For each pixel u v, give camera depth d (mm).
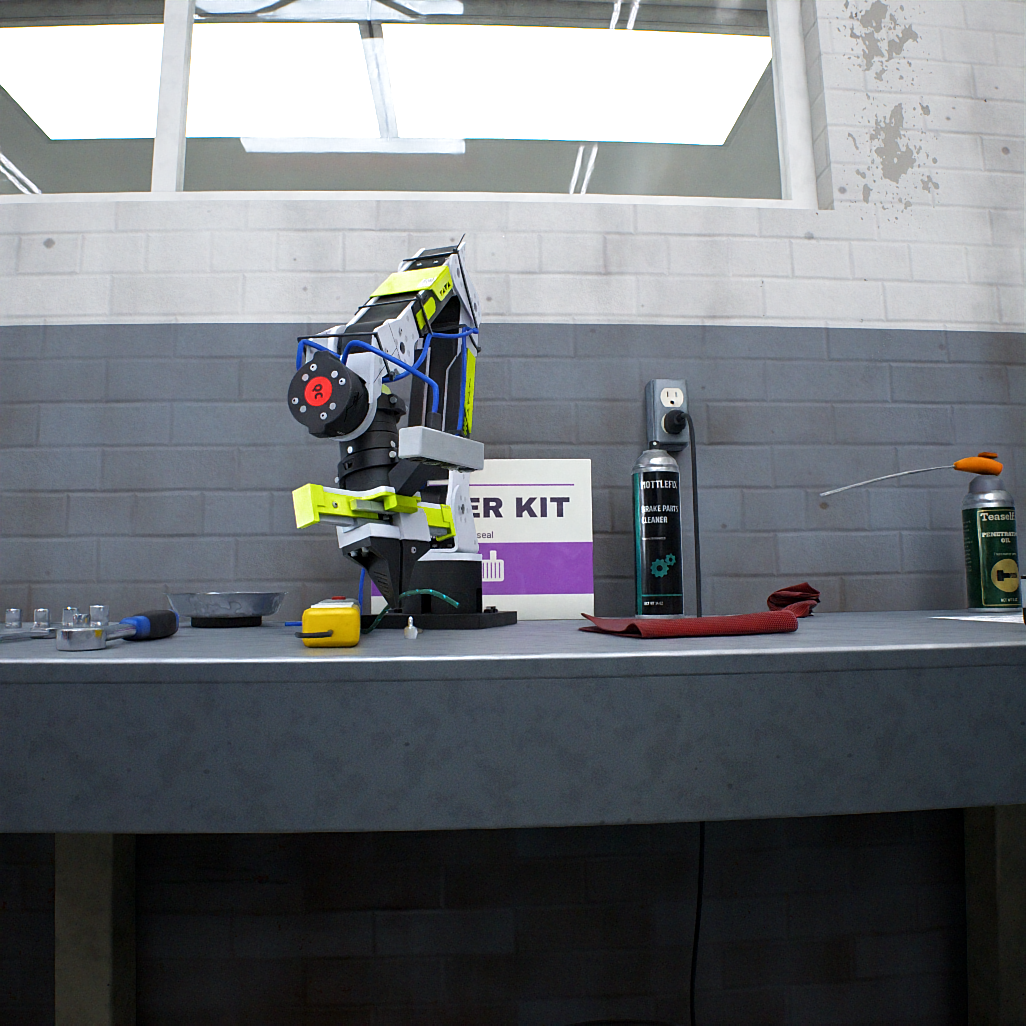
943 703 514
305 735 490
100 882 939
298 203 1165
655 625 626
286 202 1164
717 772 502
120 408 1119
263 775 486
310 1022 1048
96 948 931
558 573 1029
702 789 500
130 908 991
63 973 925
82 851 942
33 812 476
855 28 1248
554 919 1080
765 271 1194
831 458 1170
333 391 635
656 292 1181
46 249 1137
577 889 1086
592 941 1080
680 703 505
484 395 1150
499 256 1173
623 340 1170
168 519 1107
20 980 1031
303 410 641
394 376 693
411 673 497
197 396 1127
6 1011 1026
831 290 1197
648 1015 1073
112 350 1127
